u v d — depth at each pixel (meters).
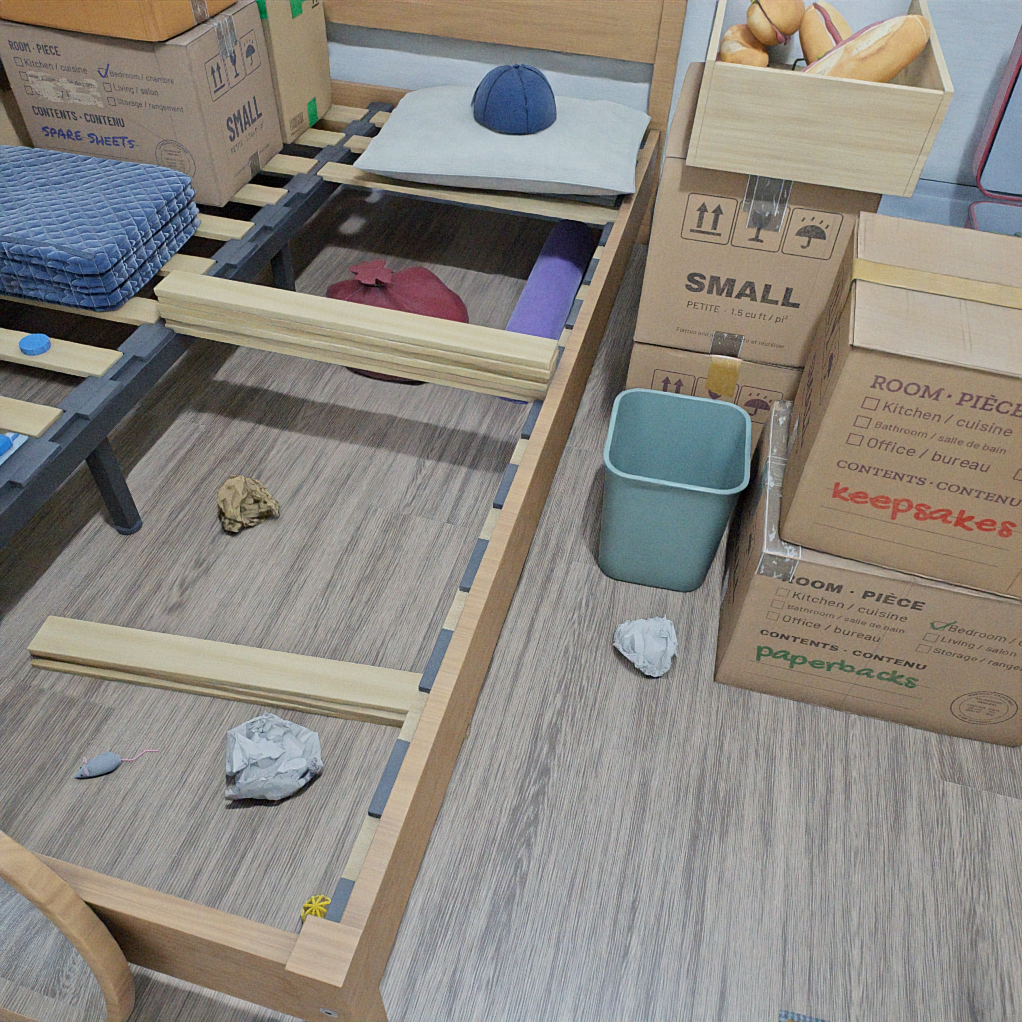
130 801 1.146
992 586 1.039
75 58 1.582
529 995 0.999
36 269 1.420
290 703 1.240
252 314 1.378
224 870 1.087
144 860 1.092
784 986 1.015
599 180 1.719
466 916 1.058
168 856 1.097
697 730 1.250
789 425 1.264
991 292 0.948
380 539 1.490
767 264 1.248
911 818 1.167
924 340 0.879
